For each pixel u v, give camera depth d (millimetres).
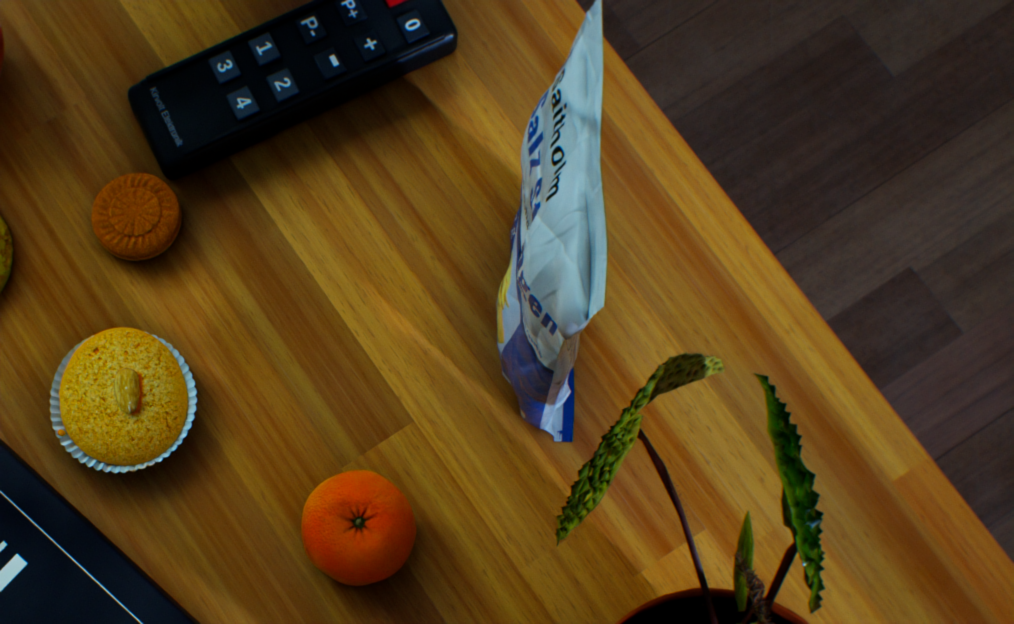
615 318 858
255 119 865
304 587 835
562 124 698
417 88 892
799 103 1329
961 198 1305
